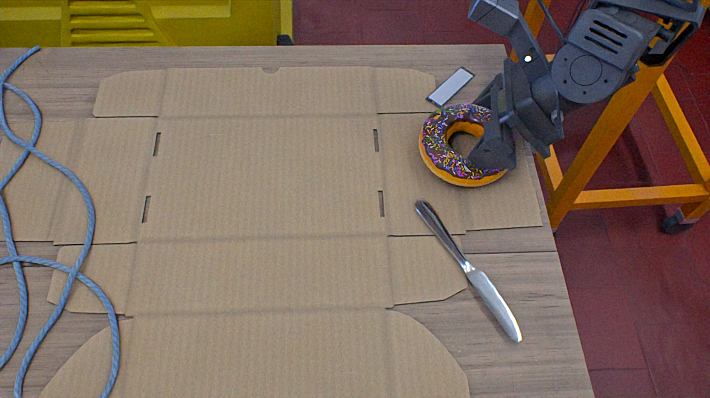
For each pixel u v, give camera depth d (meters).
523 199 0.634
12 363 0.523
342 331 0.548
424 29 1.922
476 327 0.558
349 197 0.627
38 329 0.541
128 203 0.612
